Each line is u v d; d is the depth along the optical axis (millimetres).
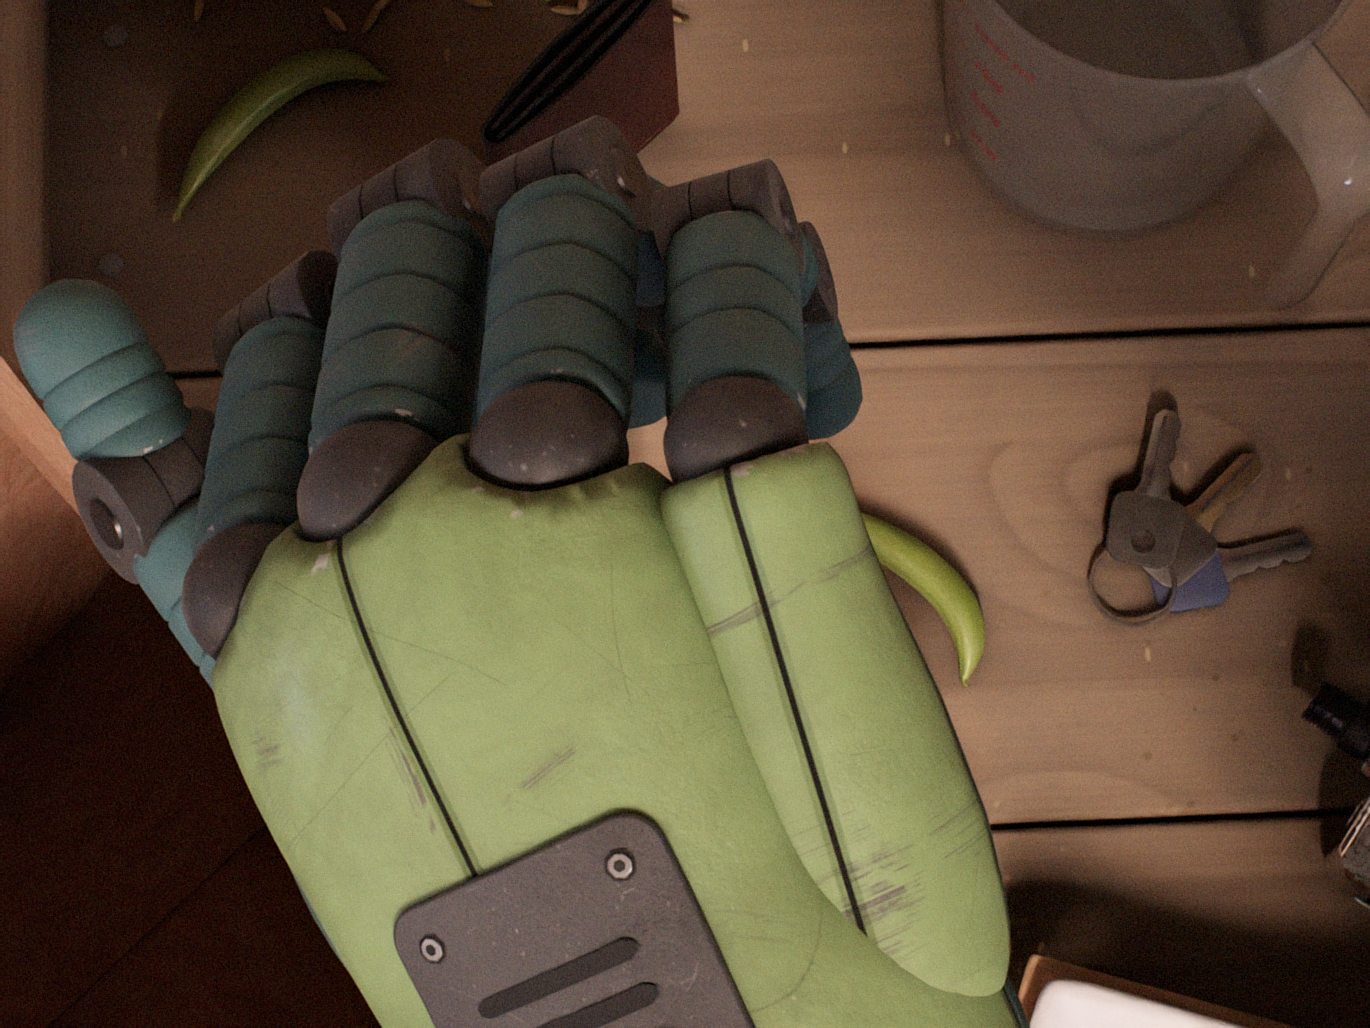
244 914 836
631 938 283
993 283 883
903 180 893
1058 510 864
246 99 893
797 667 282
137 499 335
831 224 890
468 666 287
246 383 330
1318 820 838
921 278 884
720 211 312
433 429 305
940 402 874
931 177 893
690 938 281
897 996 282
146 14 915
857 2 909
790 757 283
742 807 284
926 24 906
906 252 887
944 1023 284
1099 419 871
